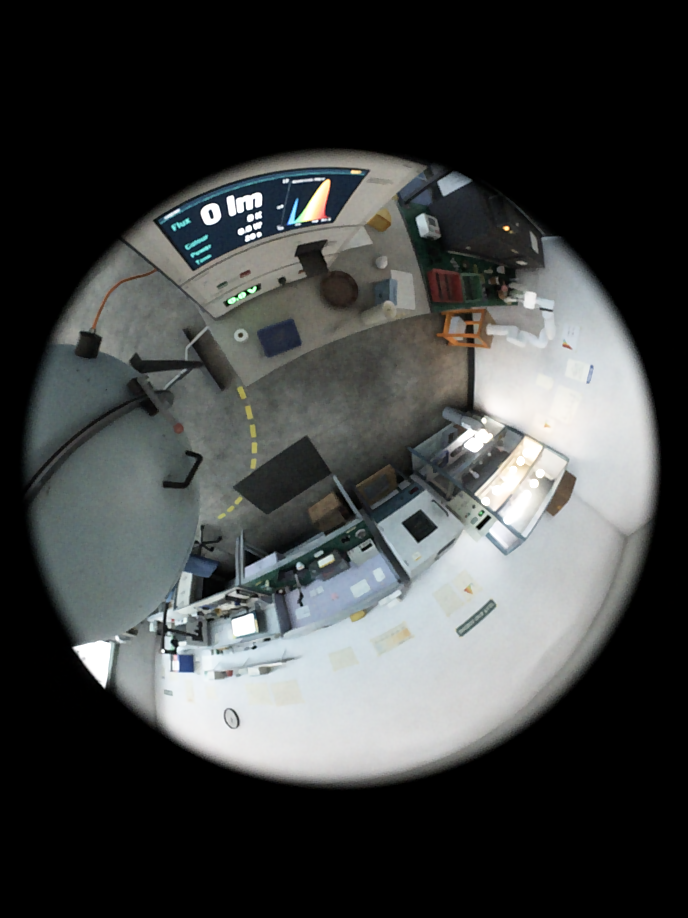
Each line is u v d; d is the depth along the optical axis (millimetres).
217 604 1469
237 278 254
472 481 1997
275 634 1350
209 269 165
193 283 175
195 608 1380
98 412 135
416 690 723
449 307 692
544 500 1236
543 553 996
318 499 2197
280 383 1297
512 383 1465
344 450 1938
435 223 298
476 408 2281
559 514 1094
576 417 827
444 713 454
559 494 977
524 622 710
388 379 1651
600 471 666
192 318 722
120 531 166
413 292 592
